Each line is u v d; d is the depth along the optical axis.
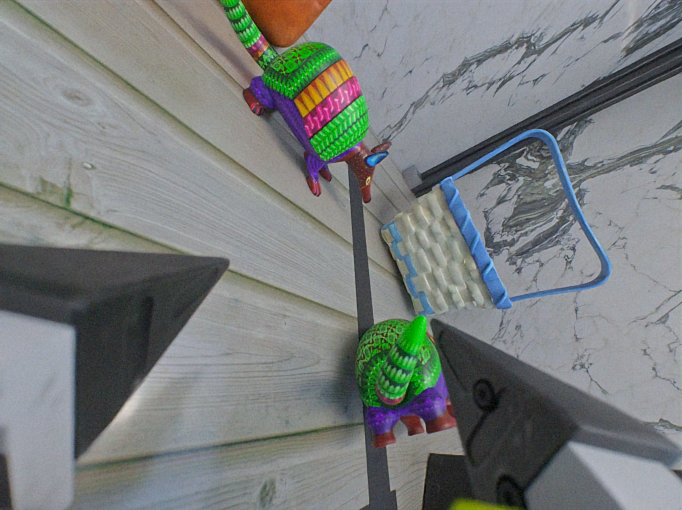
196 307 0.076
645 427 0.053
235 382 0.131
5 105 0.096
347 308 0.238
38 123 0.102
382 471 0.201
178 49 0.176
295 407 0.156
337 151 0.225
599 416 0.051
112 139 0.122
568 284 0.426
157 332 0.058
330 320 0.212
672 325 0.342
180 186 0.143
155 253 0.070
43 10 0.117
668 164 0.410
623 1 0.392
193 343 0.121
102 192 0.112
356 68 0.453
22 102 0.100
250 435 0.128
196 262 0.074
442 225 0.308
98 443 0.087
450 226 0.299
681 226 0.374
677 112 0.429
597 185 0.456
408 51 0.435
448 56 0.444
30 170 0.096
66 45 0.120
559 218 0.472
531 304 0.445
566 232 0.456
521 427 0.056
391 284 0.345
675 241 0.372
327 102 0.200
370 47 0.427
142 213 0.122
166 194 0.135
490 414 0.065
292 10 0.259
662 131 0.431
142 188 0.126
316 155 0.233
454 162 0.624
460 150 0.612
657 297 0.360
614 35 0.429
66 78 0.115
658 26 0.421
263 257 0.175
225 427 0.120
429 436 0.286
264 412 0.138
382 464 0.204
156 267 0.058
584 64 0.464
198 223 0.144
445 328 0.095
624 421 0.053
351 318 0.238
